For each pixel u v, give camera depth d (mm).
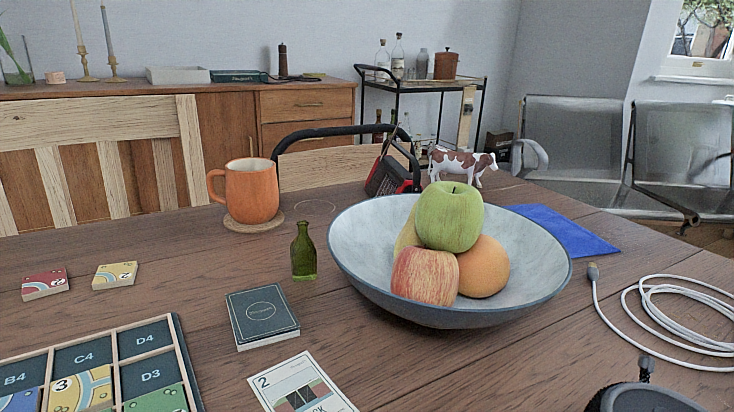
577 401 356
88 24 1805
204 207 712
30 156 1532
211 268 532
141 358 372
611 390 248
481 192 835
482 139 3344
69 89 1531
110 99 693
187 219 665
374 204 554
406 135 992
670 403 240
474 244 451
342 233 493
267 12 2168
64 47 1790
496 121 3352
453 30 2814
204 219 667
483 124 3288
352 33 2452
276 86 1874
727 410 351
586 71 2689
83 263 530
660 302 499
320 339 417
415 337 426
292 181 891
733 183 2038
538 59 2988
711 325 460
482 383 372
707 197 1859
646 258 602
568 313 473
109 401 321
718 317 474
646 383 255
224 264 543
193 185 787
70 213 710
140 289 483
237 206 620
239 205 618
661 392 248
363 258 500
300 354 394
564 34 2780
